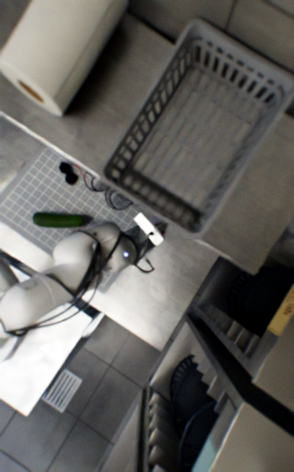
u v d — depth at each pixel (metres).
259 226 0.589
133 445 1.357
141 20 0.664
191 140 0.603
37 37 0.502
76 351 1.455
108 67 0.614
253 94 0.593
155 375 1.668
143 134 0.585
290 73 0.563
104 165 0.527
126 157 0.600
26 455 1.771
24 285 0.585
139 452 1.249
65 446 1.774
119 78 0.612
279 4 0.476
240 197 0.594
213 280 1.707
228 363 1.289
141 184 0.592
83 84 0.611
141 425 1.430
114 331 1.818
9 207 1.013
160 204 0.593
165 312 0.990
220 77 0.601
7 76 0.562
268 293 1.118
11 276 0.659
